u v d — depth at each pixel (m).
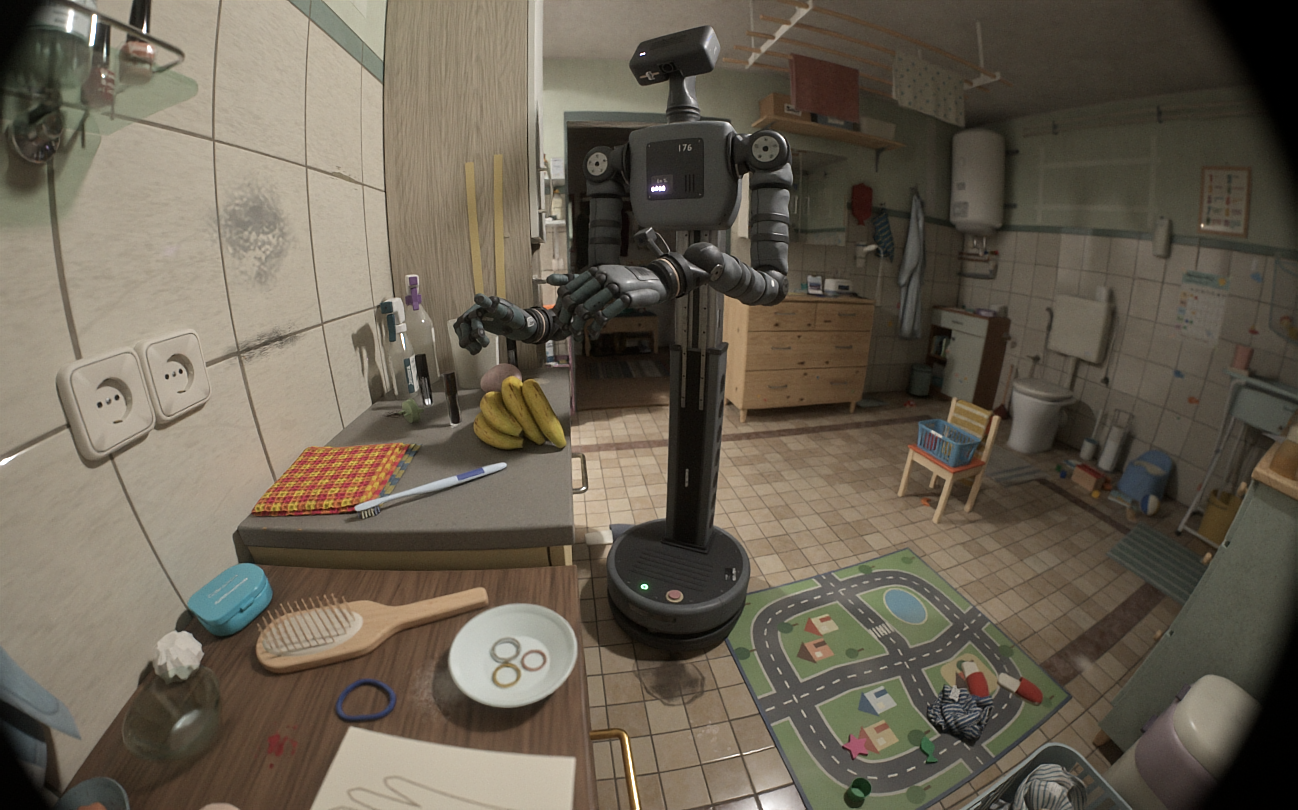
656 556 1.224
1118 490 1.545
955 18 1.280
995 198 2.350
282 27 0.353
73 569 0.151
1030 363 2.461
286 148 0.430
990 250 2.650
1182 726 0.253
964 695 0.769
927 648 0.990
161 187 0.240
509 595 0.348
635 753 0.812
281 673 0.233
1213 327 1.075
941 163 2.728
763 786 0.706
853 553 1.471
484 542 0.385
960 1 1.142
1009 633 0.961
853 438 2.480
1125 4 0.661
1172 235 1.240
